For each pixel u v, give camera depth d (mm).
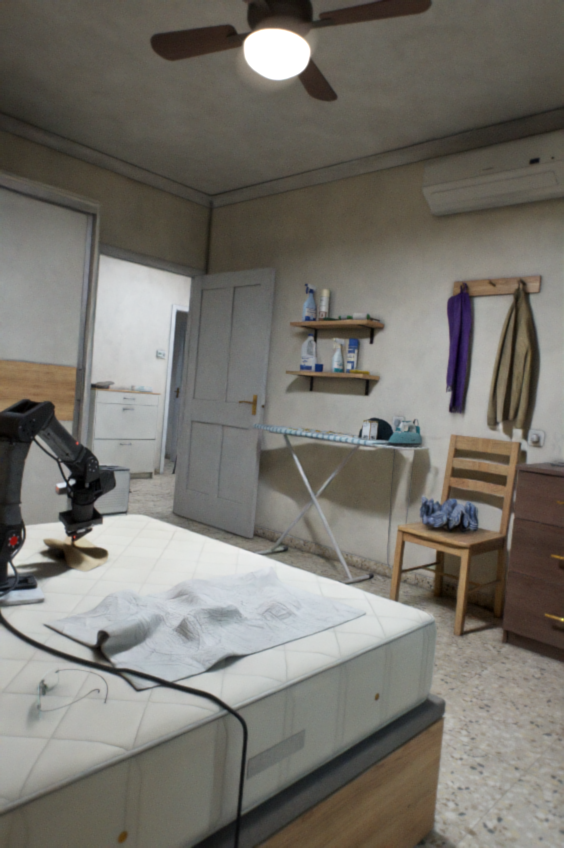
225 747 984
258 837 1048
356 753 1276
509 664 2641
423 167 3741
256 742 1039
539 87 2944
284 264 4520
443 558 3491
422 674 1464
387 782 1362
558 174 3041
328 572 3812
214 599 1467
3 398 3416
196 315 5015
